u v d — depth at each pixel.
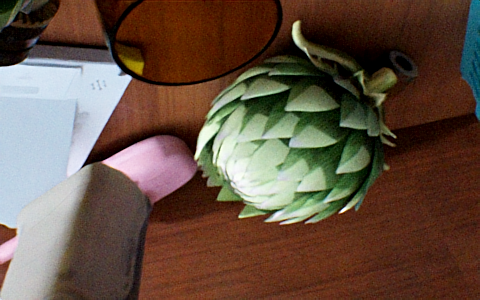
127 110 0.562
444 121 0.689
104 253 0.112
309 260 0.605
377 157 0.524
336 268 0.602
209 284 0.590
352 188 0.514
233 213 0.627
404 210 0.634
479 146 0.674
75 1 0.469
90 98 0.517
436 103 0.665
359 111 0.510
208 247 0.608
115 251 0.113
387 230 0.623
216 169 0.558
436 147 0.672
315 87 0.507
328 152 0.500
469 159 0.666
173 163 0.571
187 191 0.637
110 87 0.513
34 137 0.506
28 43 0.424
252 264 0.601
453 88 0.654
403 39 0.583
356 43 0.572
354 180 0.512
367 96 0.541
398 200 0.640
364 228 0.623
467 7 0.574
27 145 0.505
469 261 0.609
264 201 0.506
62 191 0.124
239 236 0.615
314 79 0.515
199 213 0.626
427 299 0.588
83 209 0.118
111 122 0.568
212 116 0.555
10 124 0.498
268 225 0.622
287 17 0.531
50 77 0.487
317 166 0.497
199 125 0.599
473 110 0.690
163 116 0.579
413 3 0.554
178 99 0.568
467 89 0.661
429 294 0.591
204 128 0.540
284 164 0.495
